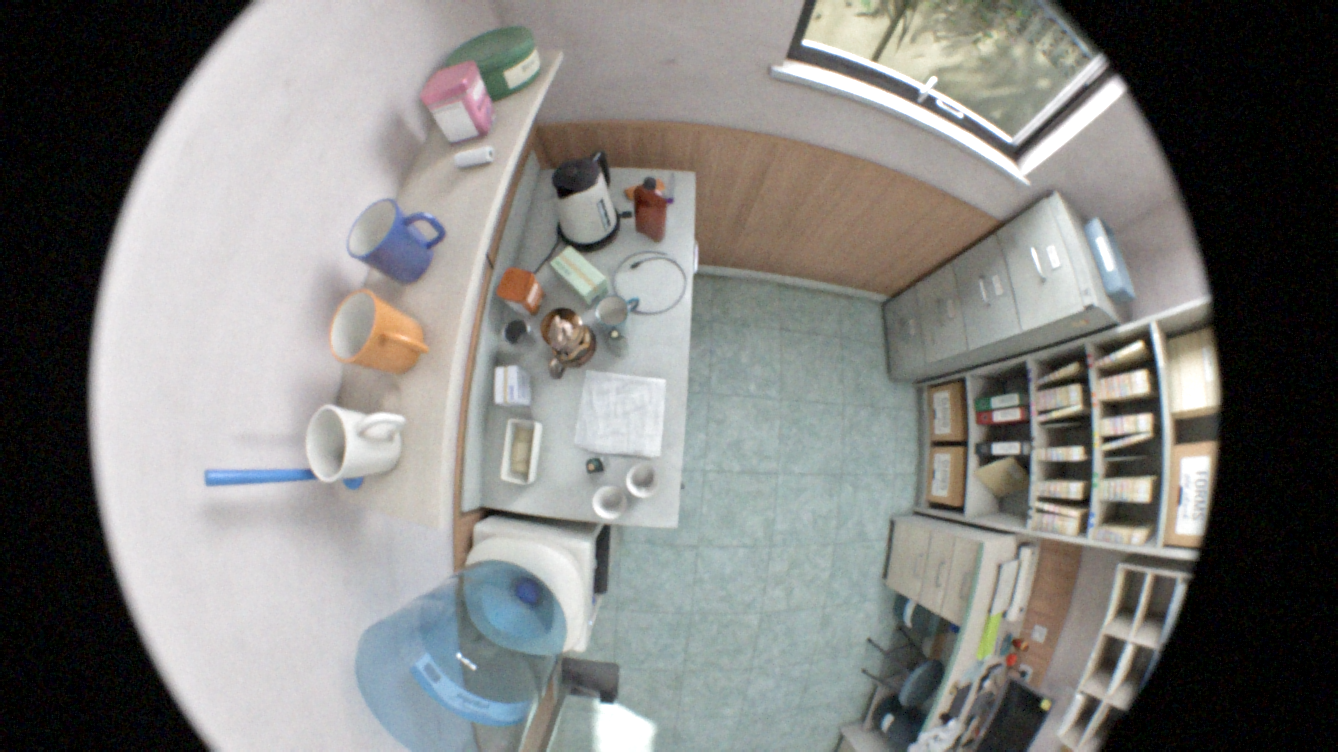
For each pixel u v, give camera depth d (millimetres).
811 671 1513
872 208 1044
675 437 804
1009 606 819
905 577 1361
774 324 1782
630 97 740
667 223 881
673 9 452
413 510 333
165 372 92
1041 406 845
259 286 199
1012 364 1025
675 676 1520
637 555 1619
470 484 719
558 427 806
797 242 1391
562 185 658
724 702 1491
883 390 1739
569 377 822
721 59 587
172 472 97
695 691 1504
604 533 1027
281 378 250
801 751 1410
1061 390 739
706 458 1686
